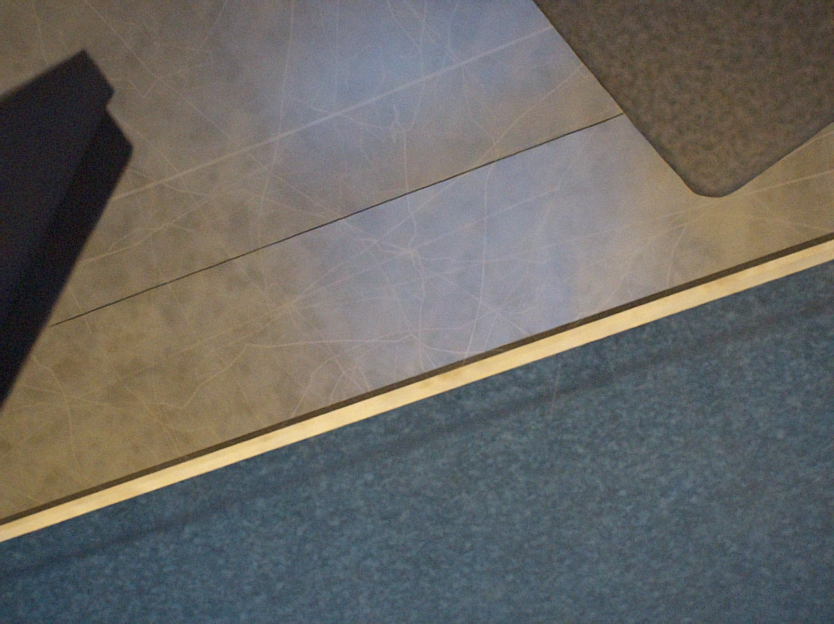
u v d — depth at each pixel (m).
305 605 1.314
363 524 1.283
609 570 1.273
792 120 0.211
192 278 0.291
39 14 0.277
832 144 0.269
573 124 0.273
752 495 1.238
